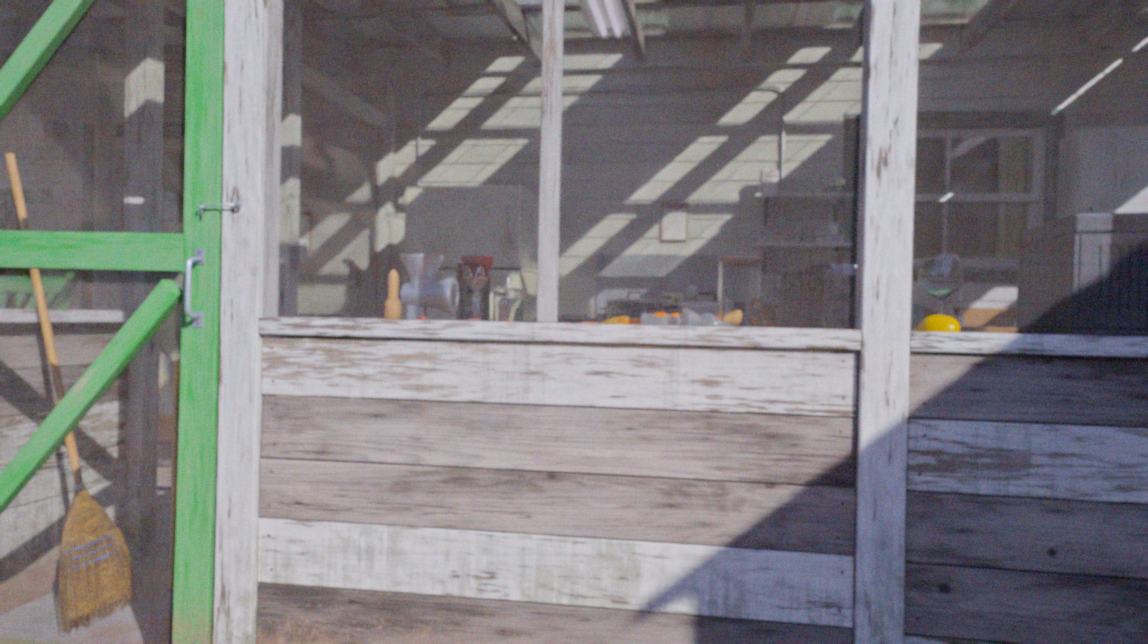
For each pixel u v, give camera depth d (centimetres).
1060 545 163.7
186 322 191.1
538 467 180.0
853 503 169.7
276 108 194.7
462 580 182.9
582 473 180.0
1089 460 162.8
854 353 169.6
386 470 185.5
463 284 241.3
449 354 183.1
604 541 177.8
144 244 192.8
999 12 415.6
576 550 178.8
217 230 189.8
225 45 189.3
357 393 186.5
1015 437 164.9
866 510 167.8
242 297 189.0
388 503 185.4
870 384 167.6
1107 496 162.3
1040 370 164.1
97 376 195.0
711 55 503.3
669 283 510.9
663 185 512.8
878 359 167.3
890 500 167.1
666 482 175.7
